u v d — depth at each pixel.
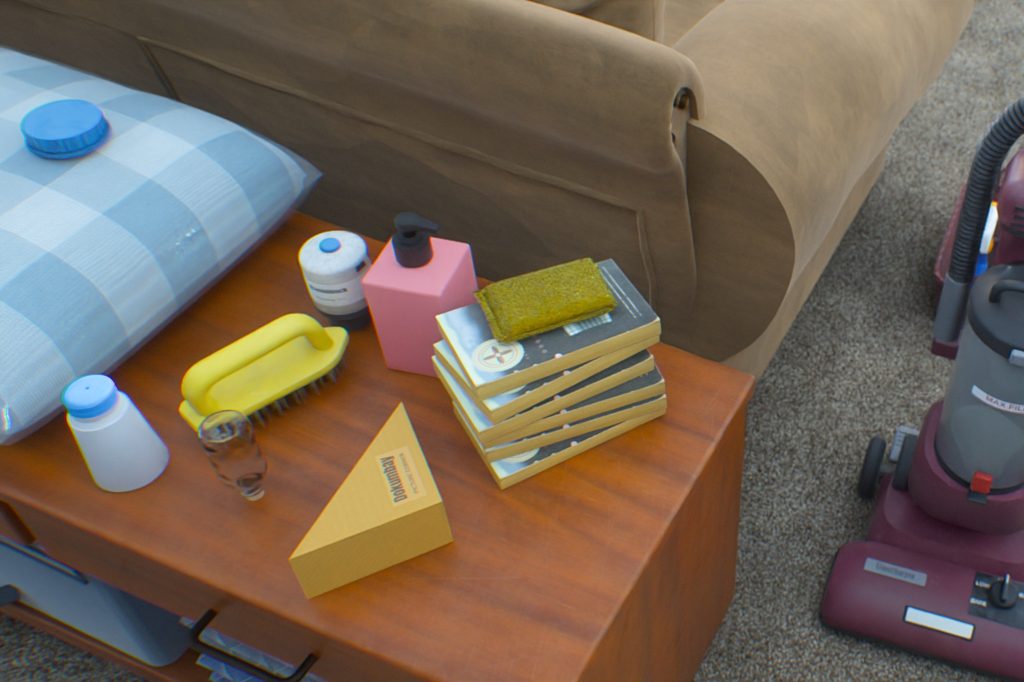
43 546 1.048
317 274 1.060
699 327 1.335
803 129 1.212
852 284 2.025
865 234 2.129
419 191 1.334
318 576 0.908
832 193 1.273
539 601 0.942
